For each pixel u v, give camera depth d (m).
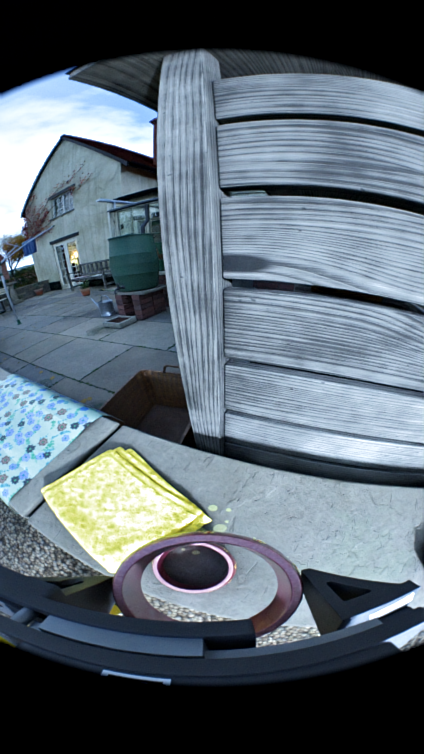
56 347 1.839
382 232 0.112
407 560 0.095
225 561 0.147
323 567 0.123
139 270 1.998
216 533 0.073
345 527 0.169
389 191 0.083
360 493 0.210
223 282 0.202
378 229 0.112
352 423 0.253
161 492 0.222
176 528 0.176
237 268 0.183
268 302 0.196
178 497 0.220
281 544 0.163
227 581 0.109
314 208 0.121
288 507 0.209
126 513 0.192
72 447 0.294
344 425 0.260
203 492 0.236
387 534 0.143
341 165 0.081
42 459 0.263
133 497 0.213
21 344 1.994
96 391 1.233
